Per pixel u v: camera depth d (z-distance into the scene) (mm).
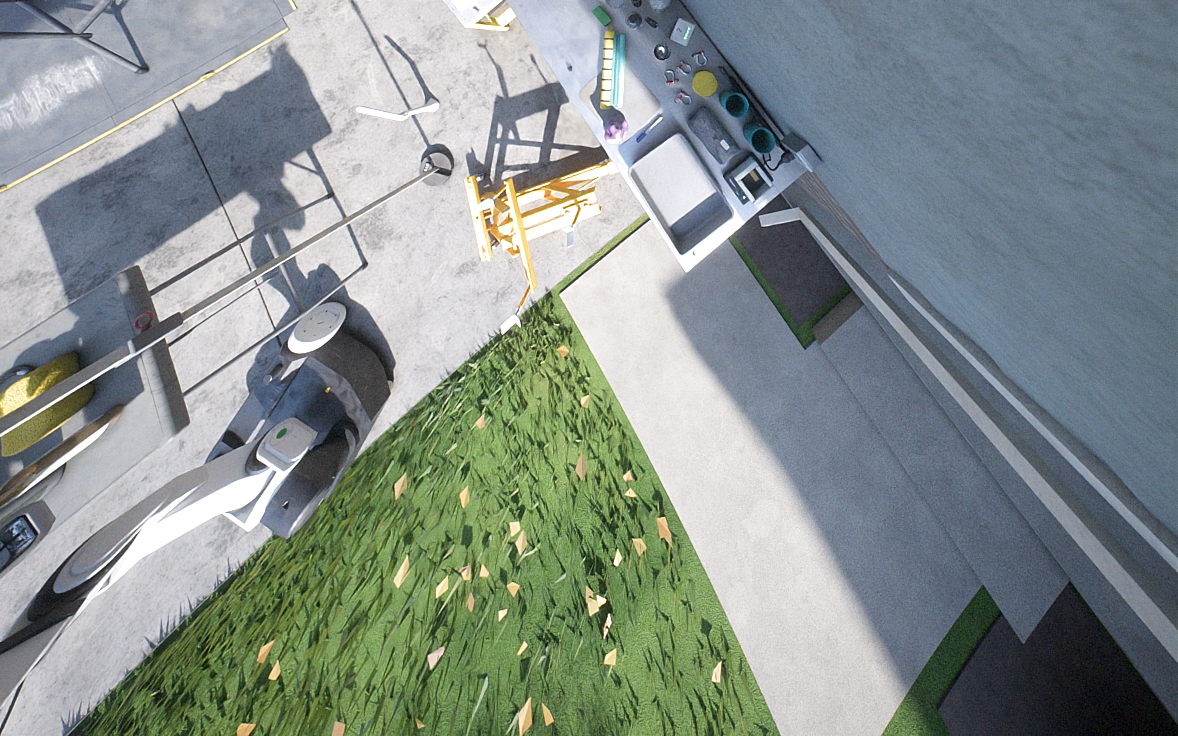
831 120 592
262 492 1415
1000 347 617
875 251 1012
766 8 514
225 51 2012
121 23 2049
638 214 1824
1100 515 1471
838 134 605
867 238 991
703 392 1667
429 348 1720
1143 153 188
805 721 1495
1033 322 431
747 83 1070
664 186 1062
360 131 1921
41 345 1116
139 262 1817
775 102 895
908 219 576
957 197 392
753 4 571
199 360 1733
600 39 1156
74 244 1839
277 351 1731
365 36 2025
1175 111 166
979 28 228
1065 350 413
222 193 1870
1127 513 558
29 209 1874
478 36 2018
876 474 1612
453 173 1873
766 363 1686
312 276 1788
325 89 1968
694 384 1673
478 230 1726
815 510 1590
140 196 1874
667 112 1108
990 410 762
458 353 1714
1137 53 163
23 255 1836
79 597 1136
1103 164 219
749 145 1086
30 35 1770
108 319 1122
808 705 1500
